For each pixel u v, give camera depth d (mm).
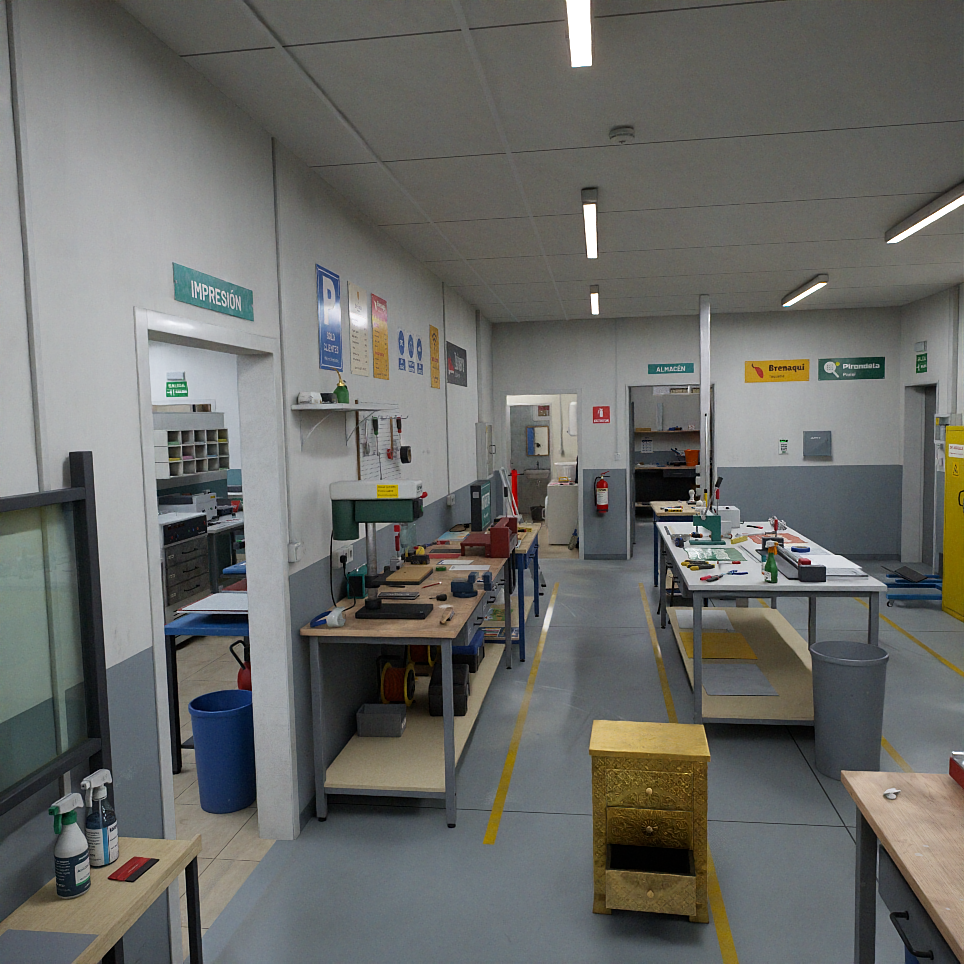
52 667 2003
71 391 2096
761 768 4149
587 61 2578
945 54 2788
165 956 2509
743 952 2738
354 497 3741
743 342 9845
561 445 13382
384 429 5034
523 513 15348
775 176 4184
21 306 1919
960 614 6918
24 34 1940
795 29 2580
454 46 2641
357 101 3075
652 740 2975
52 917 1813
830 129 3505
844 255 6363
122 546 2310
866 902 2059
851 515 9834
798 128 3483
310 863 3356
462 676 4607
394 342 5393
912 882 1622
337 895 3124
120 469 2305
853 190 4487
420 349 6162
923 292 8495
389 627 3598
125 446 2331
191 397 10908
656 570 8564
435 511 6652
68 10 2103
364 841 3521
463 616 3766
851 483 9803
